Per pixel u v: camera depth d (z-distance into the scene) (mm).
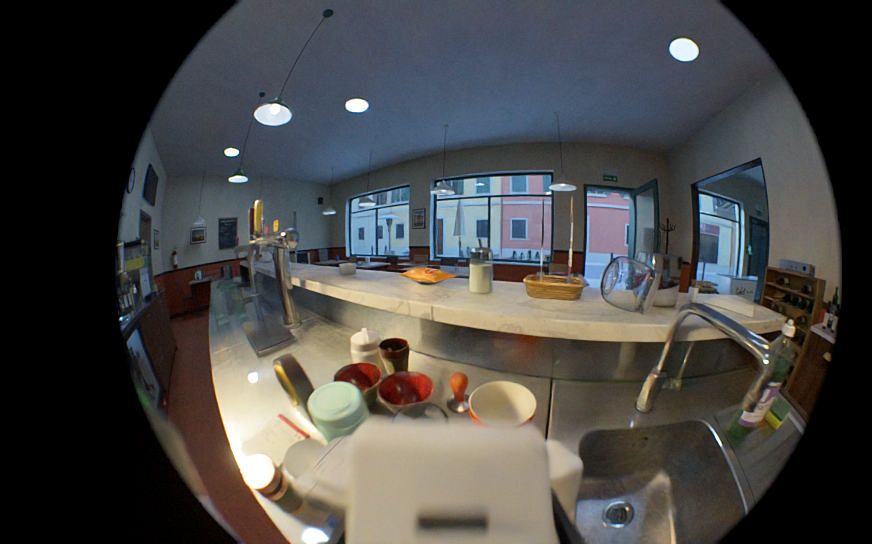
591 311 404
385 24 741
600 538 107
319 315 804
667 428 227
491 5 661
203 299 1746
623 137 2554
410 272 664
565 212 3506
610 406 336
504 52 1264
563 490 73
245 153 1773
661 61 709
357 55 1033
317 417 179
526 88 1861
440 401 396
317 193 5003
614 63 1057
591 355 431
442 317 452
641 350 385
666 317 326
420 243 4600
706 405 212
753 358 210
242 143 1460
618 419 292
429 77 1651
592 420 309
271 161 2570
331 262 4257
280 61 591
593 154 3127
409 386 381
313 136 2352
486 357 524
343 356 520
